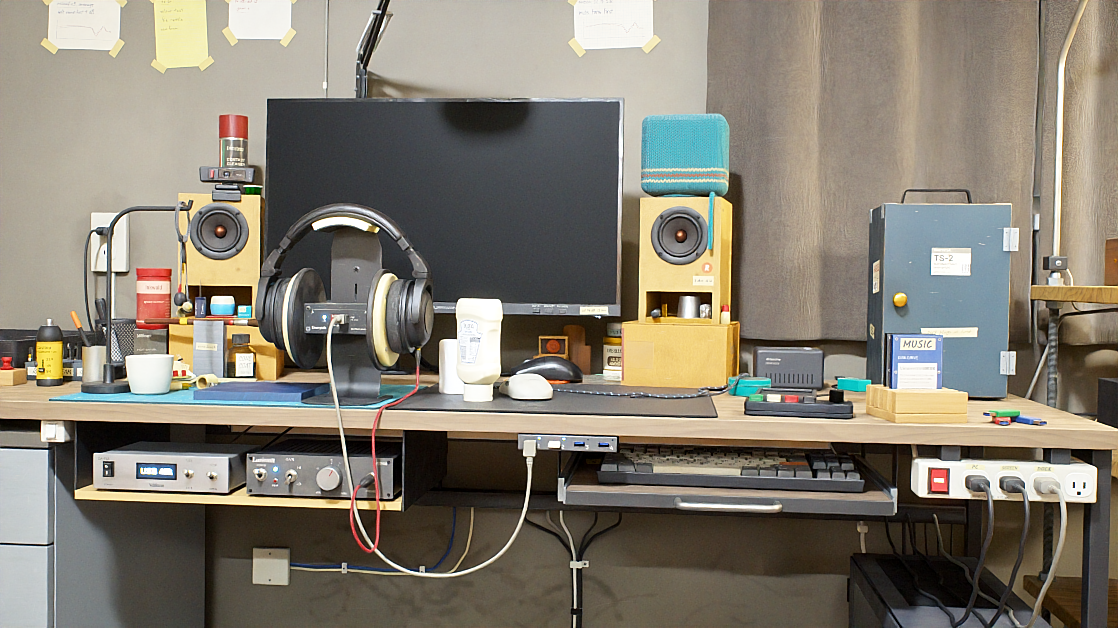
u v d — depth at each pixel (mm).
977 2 1977
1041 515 2025
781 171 1969
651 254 1840
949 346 1707
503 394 1652
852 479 1469
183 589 2022
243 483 1567
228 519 2181
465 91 2112
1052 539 1865
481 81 2109
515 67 2101
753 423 1423
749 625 2083
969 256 1699
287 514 2169
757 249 2002
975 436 1395
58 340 1730
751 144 2009
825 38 1992
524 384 1587
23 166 2206
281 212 1877
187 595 2040
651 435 1436
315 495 1495
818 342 2057
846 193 2003
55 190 2200
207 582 2189
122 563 1793
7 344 1824
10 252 2213
